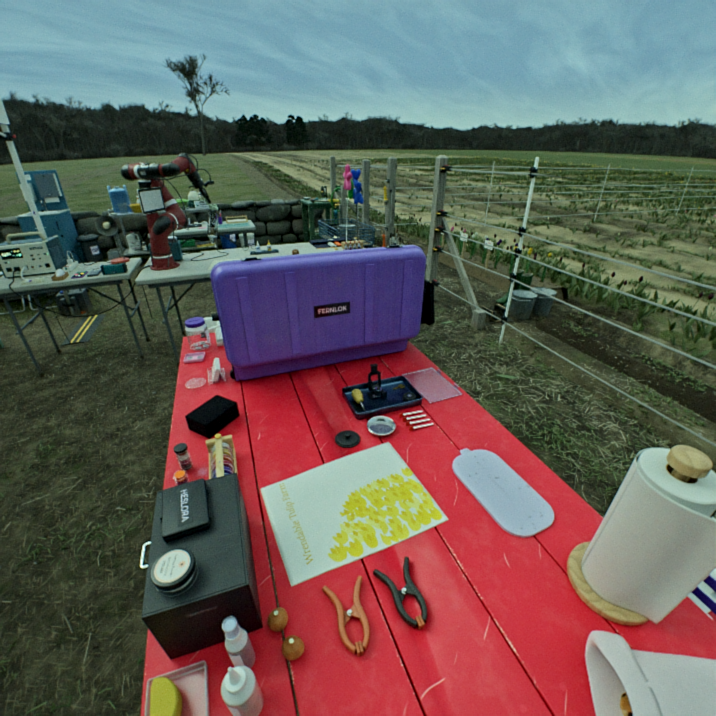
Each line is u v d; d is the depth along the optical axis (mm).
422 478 878
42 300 4237
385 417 1064
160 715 458
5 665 1078
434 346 3108
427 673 531
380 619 601
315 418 1085
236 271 1008
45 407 2334
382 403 1147
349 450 965
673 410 2155
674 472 500
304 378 1284
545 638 569
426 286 1328
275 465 917
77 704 1005
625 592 568
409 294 1242
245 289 1035
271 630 585
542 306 3645
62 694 1024
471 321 3461
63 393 2481
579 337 3119
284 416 1094
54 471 1838
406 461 929
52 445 2008
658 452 536
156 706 467
